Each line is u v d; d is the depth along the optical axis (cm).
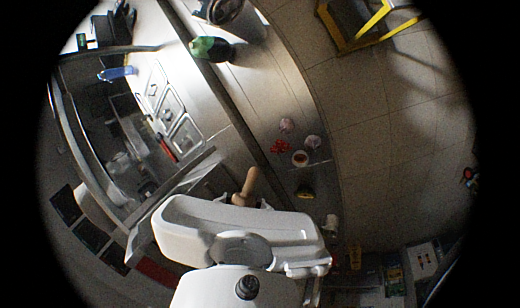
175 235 7.5
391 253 167.7
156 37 27.2
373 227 147.5
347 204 145.0
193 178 53.8
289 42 74.0
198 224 10.4
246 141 44.8
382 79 58.5
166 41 27.9
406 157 77.2
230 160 51.4
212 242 8.6
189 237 7.6
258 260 9.7
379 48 45.3
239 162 50.0
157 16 20.7
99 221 15.3
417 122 56.2
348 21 35.1
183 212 11.1
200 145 53.0
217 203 14.4
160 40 27.9
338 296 171.2
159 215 8.7
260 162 48.9
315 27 58.3
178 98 42.1
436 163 55.2
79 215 54.2
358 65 62.8
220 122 42.2
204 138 49.8
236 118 45.0
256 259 9.6
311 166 44.3
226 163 53.5
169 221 8.9
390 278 112.3
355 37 31.3
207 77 35.3
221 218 11.9
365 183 117.0
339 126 99.6
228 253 8.9
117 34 20.3
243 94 38.2
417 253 89.5
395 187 98.8
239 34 18.8
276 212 15.0
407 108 57.2
